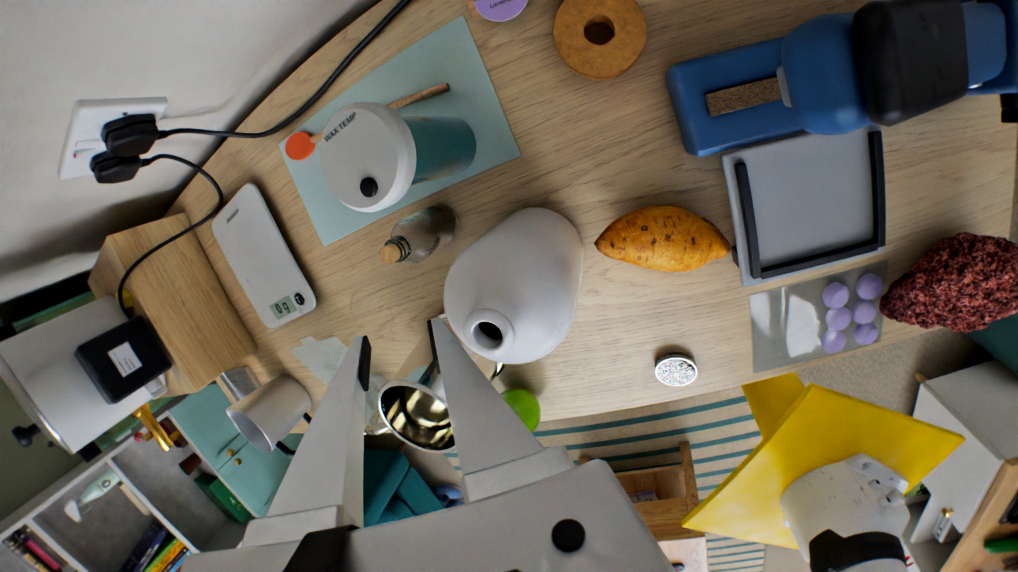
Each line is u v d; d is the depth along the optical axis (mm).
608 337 353
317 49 332
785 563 1542
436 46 279
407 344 427
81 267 471
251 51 269
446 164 262
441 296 385
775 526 448
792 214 221
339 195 205
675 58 239
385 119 180
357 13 302
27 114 151
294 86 327
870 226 205
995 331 685
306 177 368
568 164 297
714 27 221
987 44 97
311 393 538
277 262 412
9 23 98
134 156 269
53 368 276
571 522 55
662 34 234
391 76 299
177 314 418
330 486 83
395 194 199
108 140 218
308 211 386
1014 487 520
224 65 264
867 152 187
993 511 564
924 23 71
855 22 77
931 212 215
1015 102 122
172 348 400
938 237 220
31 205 235
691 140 228
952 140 188
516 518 59
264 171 383
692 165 269
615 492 61
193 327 438
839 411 344
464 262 221
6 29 99
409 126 213
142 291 376
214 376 450
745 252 242
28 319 382
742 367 327
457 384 120
